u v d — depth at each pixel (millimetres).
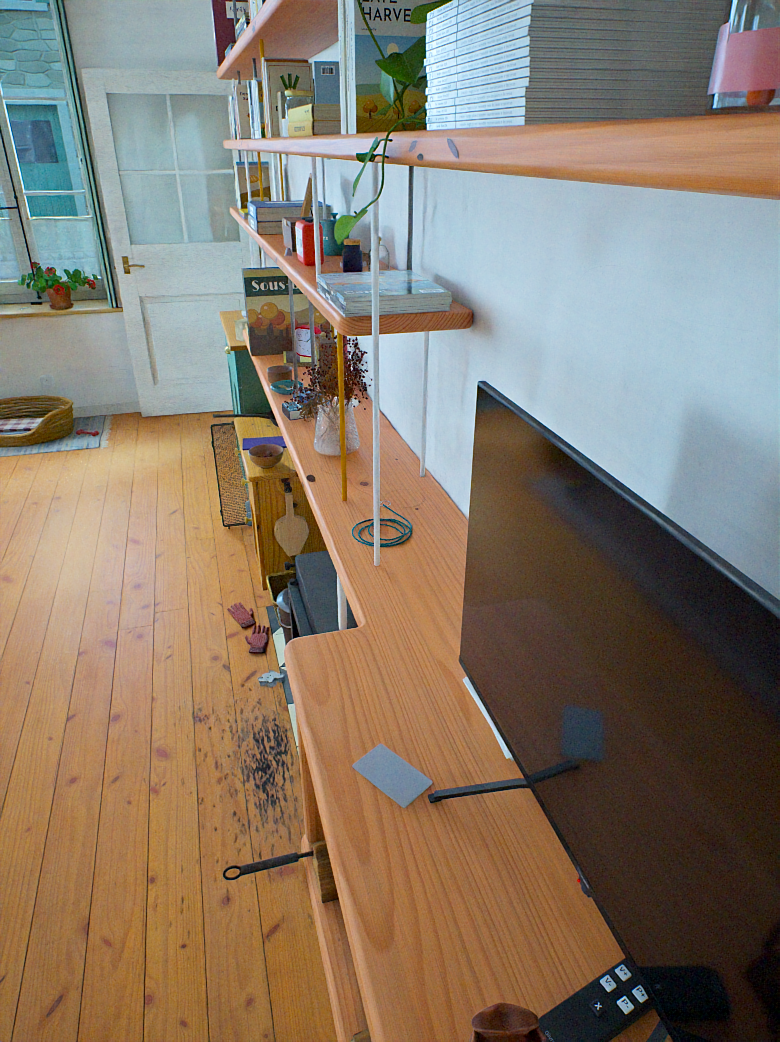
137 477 4113
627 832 624
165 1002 1600
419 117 1118
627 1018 646
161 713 2411
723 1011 522
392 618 1217
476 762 934
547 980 691
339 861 807
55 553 3352
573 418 1052
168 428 4819
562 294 1037
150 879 1868
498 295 1250
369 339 2200
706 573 478
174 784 2144
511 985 687
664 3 572
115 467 4240
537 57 560
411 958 710
